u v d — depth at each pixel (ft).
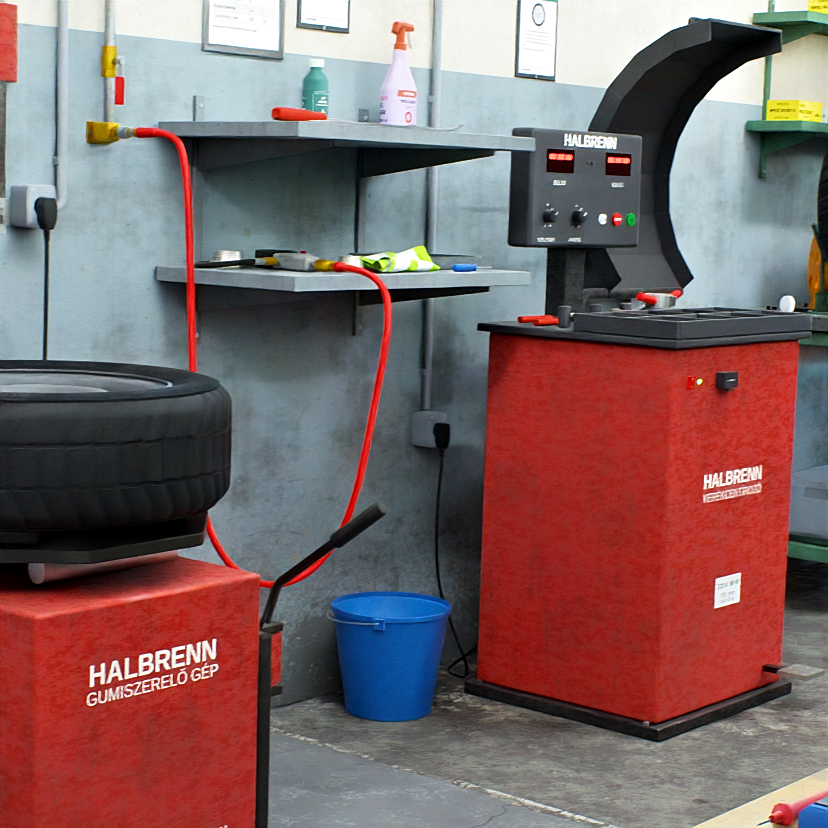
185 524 9.446
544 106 15.918
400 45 14.048
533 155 14.108
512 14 15.457
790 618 17.737
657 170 17.032
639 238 16.815
